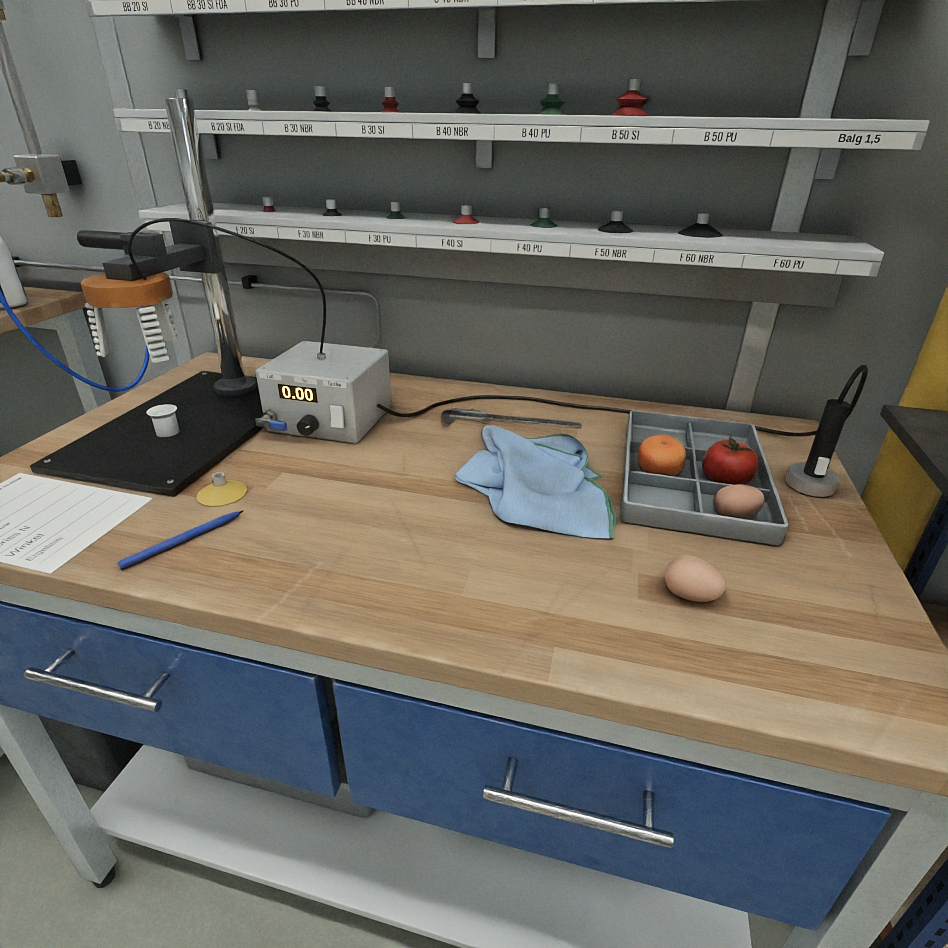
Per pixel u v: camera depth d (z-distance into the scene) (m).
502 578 0.616
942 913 0.840
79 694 0.730
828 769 0.467
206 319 1.183
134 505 0.720
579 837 0.610
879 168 0.797
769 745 0.470
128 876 1.089
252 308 1.144
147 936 1.010
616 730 0.521
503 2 0.699
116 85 0.999
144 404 0.947
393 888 0.954
